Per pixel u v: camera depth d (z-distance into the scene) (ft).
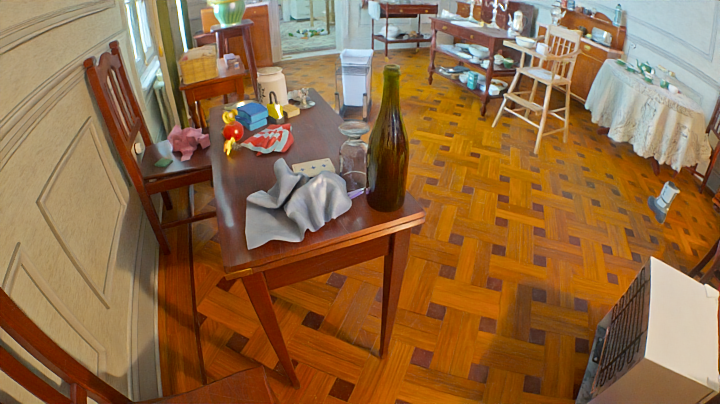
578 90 10.496
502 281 4.752
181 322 4.162
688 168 6.582
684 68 6.717
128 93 4.521
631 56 8.834
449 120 9.156
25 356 1.246
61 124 2.572
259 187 2.557
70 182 2.688
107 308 2.876
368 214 2.301
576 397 3.138
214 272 4.920
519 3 11.732
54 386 1.442
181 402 2.014
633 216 5.829
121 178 4.356
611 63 7.523
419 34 14.952
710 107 6.116
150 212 4.586
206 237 5.527
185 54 5.194
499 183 6.759
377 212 2.317
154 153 4.957
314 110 3.700
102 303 2.812
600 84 8.172
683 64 6.689
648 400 2.075
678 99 5.829
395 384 3.586
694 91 6.602
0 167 1.403
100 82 3.260
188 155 4.792
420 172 7.062
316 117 3.547
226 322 4.226
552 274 4.789
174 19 11.370
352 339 4.088
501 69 8.933
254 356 3.850
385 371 3.727
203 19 9.059
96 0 3.383
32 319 1.504
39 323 1.582
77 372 1.510
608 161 7.665
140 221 4.804
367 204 2.386
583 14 9.616
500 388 3.431
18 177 1.695
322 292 4.682
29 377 1.017
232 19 6.449
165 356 3.710
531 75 7.364
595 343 3.655
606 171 7.250
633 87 6.381
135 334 3.291
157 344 3.801
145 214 5.054
